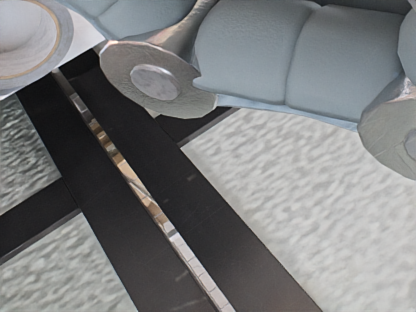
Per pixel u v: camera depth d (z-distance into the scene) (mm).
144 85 77
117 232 711
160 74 73
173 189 735
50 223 754
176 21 73
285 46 68
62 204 773
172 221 699
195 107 77
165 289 635
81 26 596
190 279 635
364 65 64
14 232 761
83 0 71
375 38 66
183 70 72
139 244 689
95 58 998
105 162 806
